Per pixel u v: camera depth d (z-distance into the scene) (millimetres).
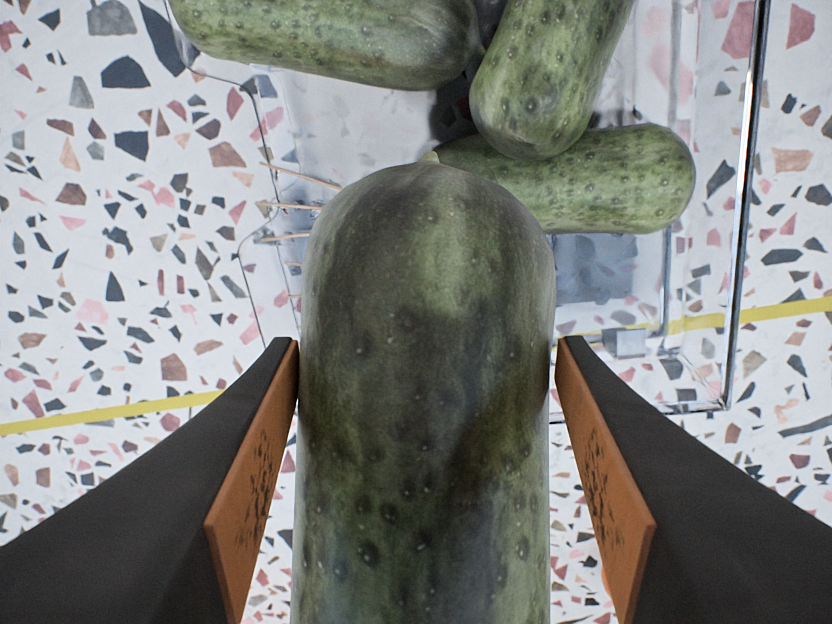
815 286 464
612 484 86
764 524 71
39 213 473
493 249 108
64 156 452
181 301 500
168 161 449
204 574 73
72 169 456
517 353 109
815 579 63
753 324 480
